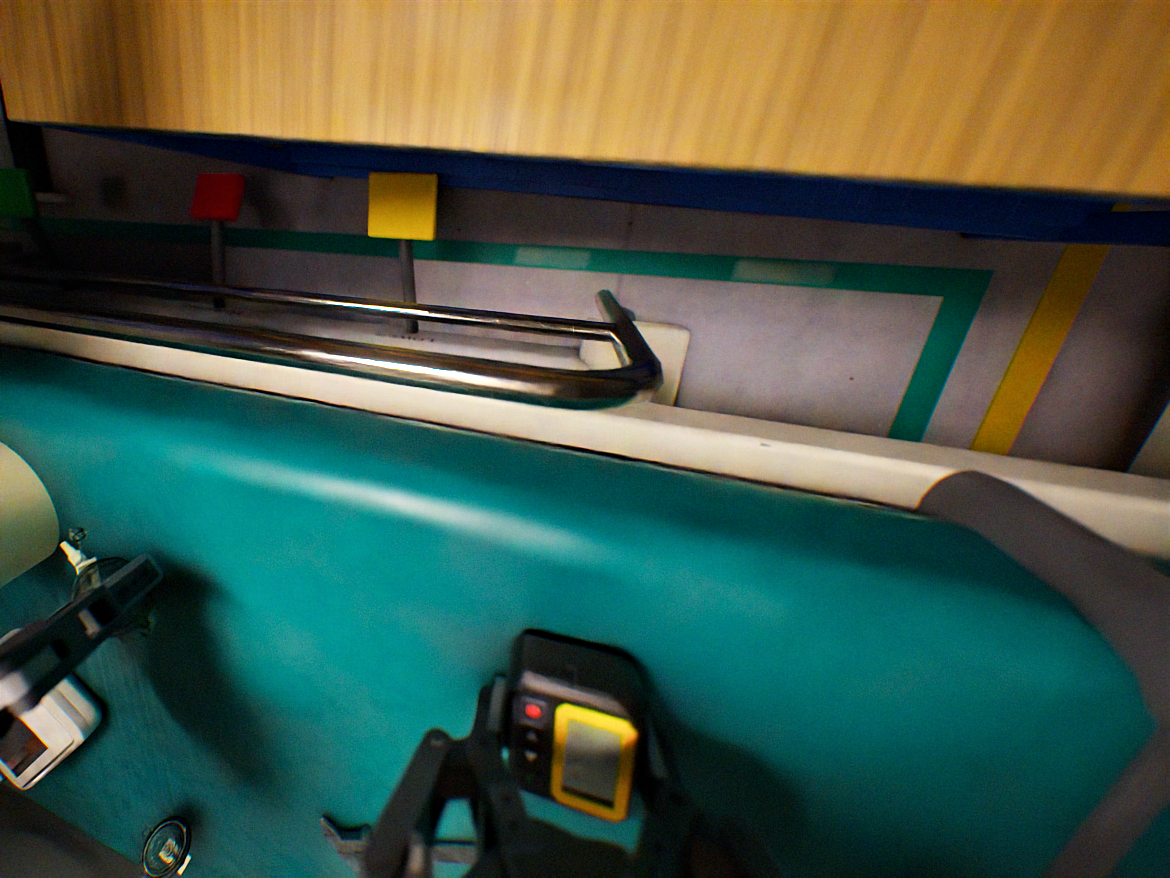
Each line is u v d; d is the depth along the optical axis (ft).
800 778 0.626
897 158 0.655
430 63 0.817
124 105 1.052
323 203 2.771
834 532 0.639
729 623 0.595
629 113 0.743
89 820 1.508
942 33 0.606
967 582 0.559
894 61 0.628
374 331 2.087
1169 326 1.773
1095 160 0.594
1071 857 0.538
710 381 2.358
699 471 0.857
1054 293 1.849
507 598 0.699
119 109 1.059
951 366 2.022
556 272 2.450
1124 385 1.861
